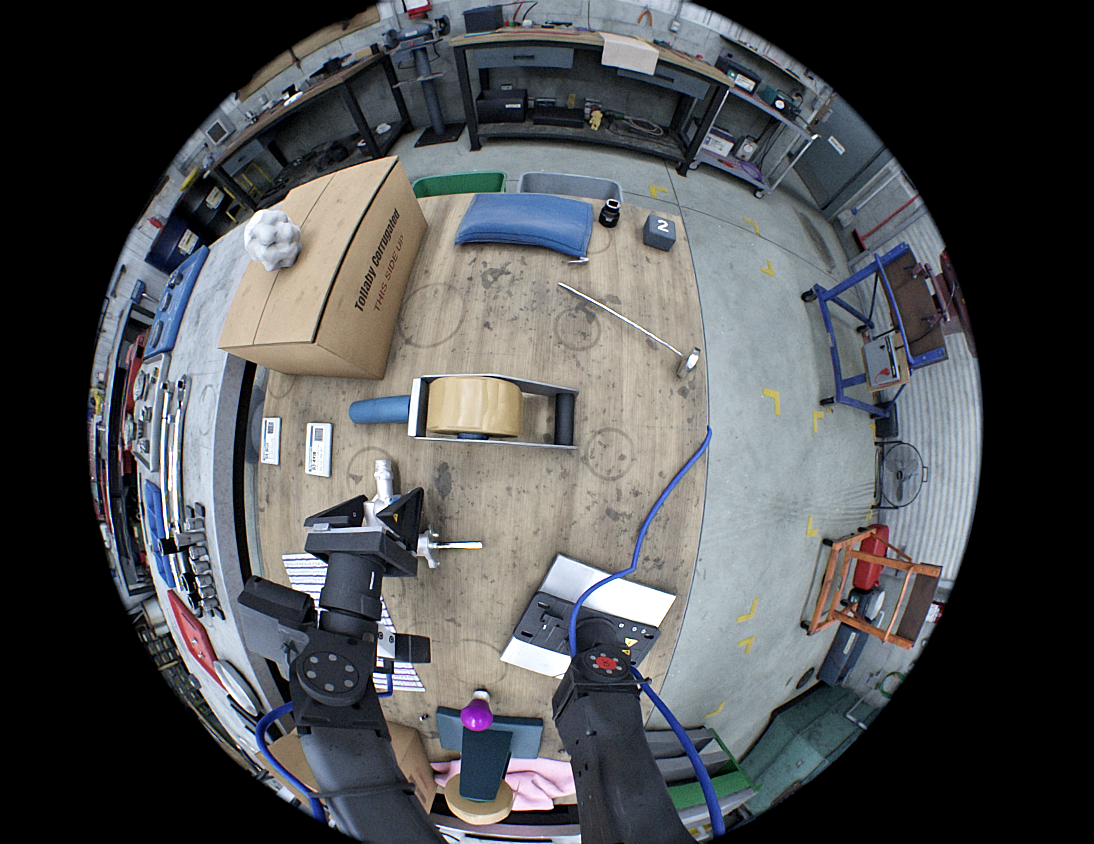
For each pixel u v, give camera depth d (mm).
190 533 197
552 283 372
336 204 224
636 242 382
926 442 656
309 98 484
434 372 358
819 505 1115
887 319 1002
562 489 344
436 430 257
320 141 1216
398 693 305
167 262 734
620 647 235
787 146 905
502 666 317
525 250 377
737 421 1162
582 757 110
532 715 305
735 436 1155
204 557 225
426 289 371
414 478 344
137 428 216
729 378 1183
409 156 1348
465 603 328
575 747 126
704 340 1200
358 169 231
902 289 429
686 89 652
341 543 209
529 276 373
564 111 1166
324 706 79
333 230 218
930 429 614
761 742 770
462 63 634
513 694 311
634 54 503
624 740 113
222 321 266
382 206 250
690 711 984
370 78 753
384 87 895
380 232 267
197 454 244
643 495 343
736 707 967
